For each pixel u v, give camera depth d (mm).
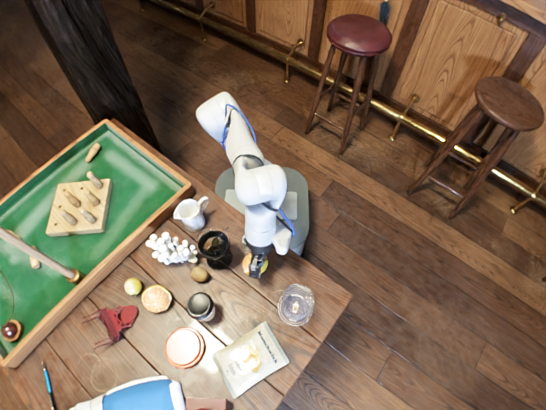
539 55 1324
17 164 1910
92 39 924
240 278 864
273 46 2414
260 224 650
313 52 2213
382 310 1525
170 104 2216
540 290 1585
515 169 1818
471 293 1576
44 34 890
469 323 1495
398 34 1742
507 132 1438
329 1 1863
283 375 742
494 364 1390
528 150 1681
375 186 1905
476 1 1340
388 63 1920
